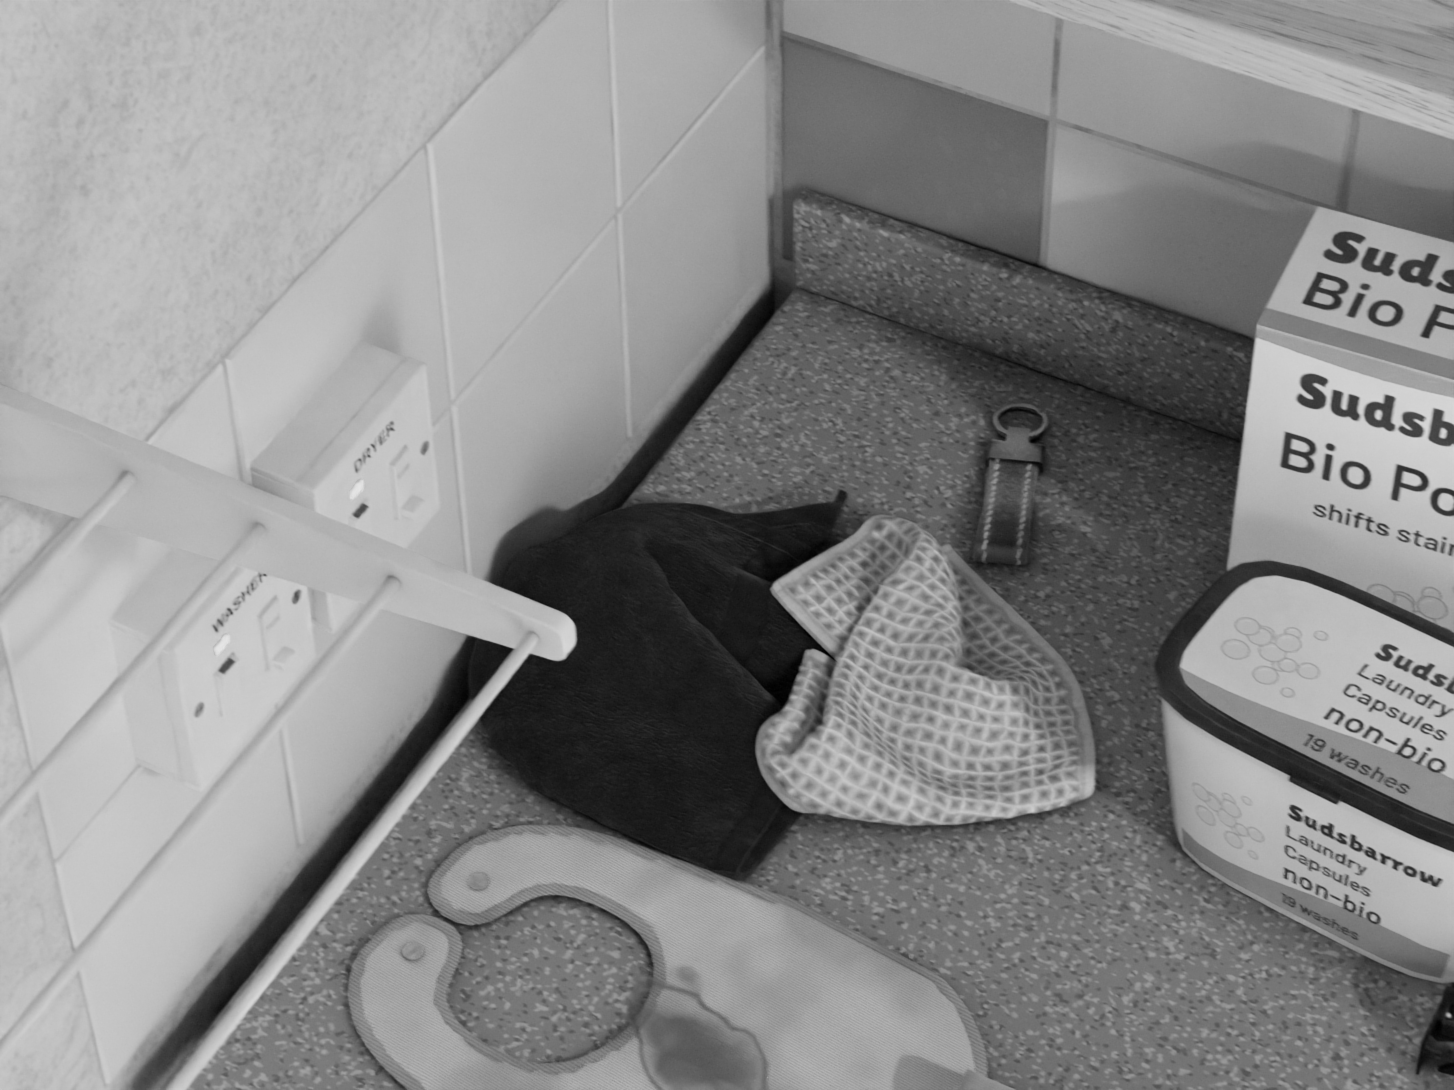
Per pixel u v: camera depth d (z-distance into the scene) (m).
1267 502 1.635
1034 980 1.571
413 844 1.632
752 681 1.652
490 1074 1.533
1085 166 1.760
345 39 1.418
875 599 1.693
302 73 1.396
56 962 1.462
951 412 1.828
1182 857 1.618
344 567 1.203
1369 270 1.590
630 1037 1.547
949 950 1.583
